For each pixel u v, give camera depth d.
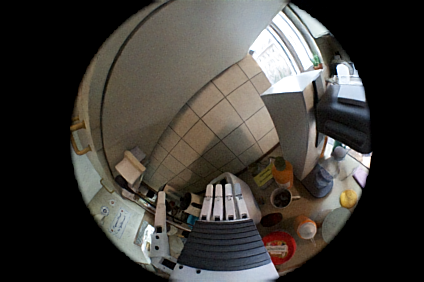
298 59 0.228
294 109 0.089
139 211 0.851
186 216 0.385
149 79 0.062
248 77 0.267
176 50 0.052
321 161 0.152
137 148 0.150
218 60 0.151
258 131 0.379
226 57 0.155
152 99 0.103
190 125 0.338
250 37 0.087
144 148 0.229
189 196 0.316
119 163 0.080
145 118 0.124
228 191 0.124
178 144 0.372
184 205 0.274
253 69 0.249
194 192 0.583
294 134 0.125
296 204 0.141
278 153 0.386
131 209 0.679
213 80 0.267
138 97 0.067
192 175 0.476
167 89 0.121
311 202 0.098
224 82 0.274
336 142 0.078
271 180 0.277
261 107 0.327
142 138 0.167
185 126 0.338
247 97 0.306
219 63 0.171
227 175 0.318
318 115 0.053
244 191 0.265
